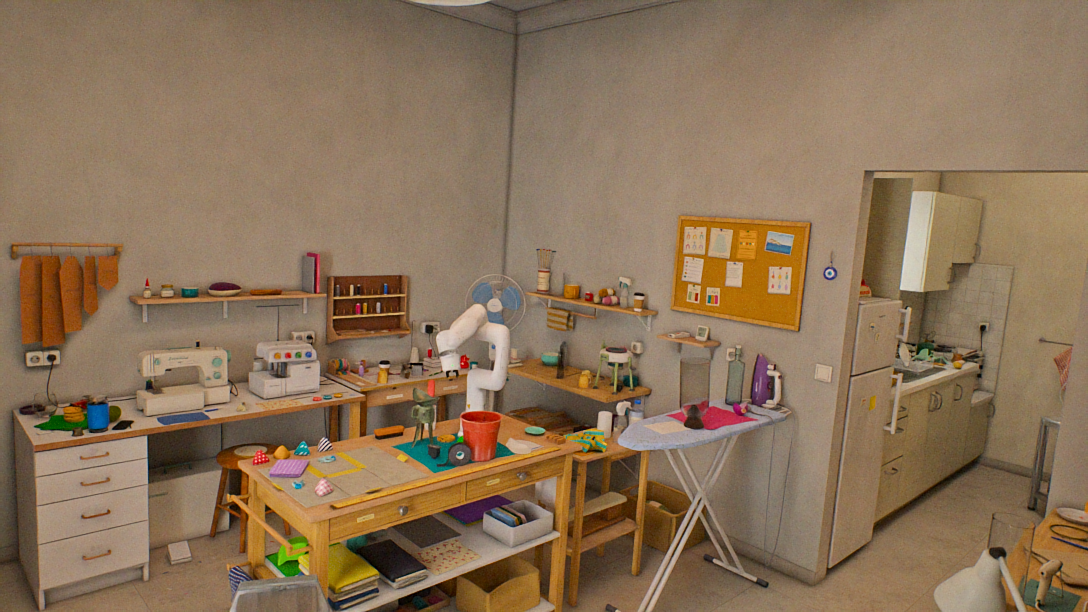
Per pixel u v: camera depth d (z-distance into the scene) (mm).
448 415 5087
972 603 1402
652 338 4283
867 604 3456
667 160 4140
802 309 3581
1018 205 5452
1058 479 2833
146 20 3446
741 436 3871
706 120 3936
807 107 3512
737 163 3809
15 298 3241
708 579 3602
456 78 4732
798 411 3623
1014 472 5551
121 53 3394
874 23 3261
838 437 3556
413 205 4639
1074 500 2798
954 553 4076
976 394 5548
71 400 3451
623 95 4356
